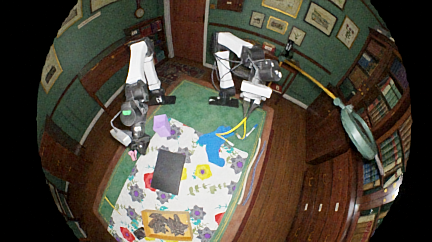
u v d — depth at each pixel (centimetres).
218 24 142.1
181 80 82.5
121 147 48.4
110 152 104.3
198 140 58.7
